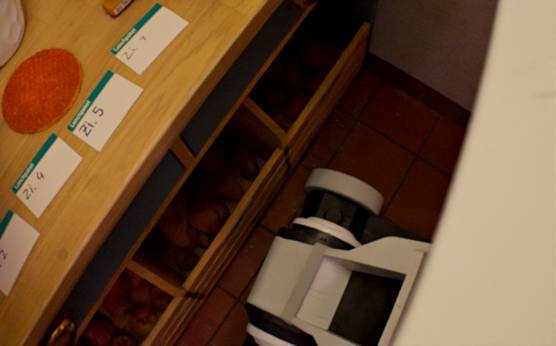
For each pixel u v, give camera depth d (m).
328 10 1.159
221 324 1.214
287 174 1.203
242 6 0.477
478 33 0.926
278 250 0.659
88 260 0.441
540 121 0.064
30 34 0.495
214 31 0.471
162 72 0.462
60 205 0.431
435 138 1.312
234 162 1.227
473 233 0.067
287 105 1.221
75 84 0.462
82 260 0.429
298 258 0.619
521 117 0.068
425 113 1.335
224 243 1.009
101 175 0.436
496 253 0.061
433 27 1.013
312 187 1.148
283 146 1.003
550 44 0.068
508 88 0.074
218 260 1.052
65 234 0.422
